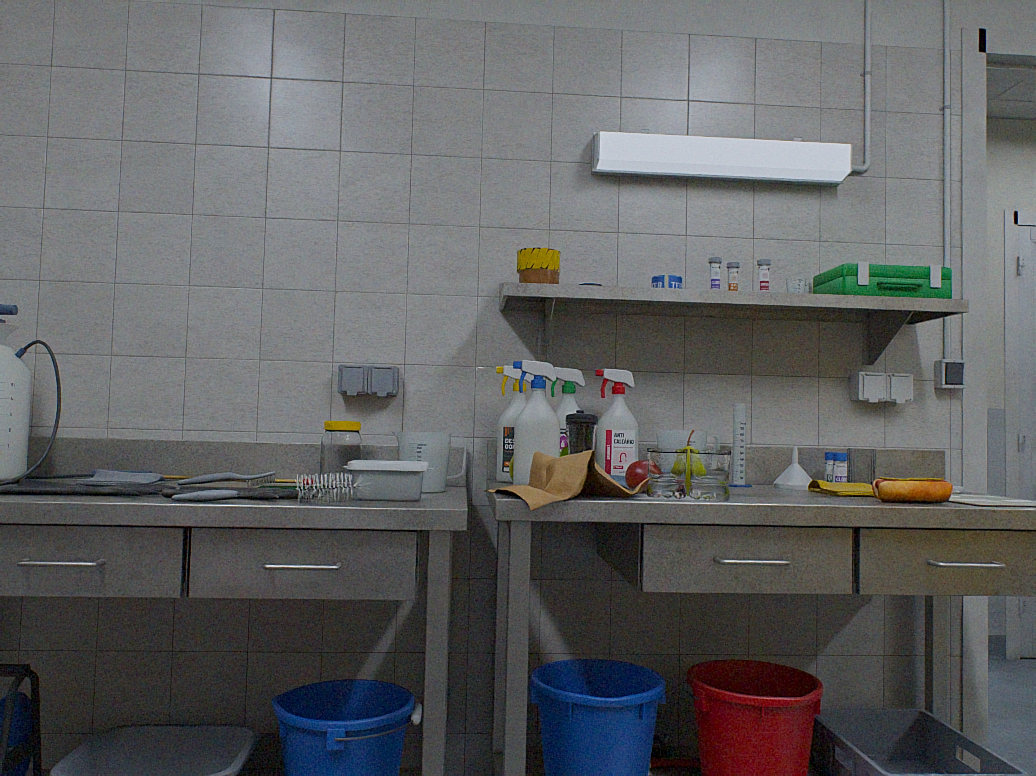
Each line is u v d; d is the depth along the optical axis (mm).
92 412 2077
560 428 2010
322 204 2144
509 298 2148
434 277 2156
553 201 2188
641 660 2147
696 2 2242
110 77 2120
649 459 1652
